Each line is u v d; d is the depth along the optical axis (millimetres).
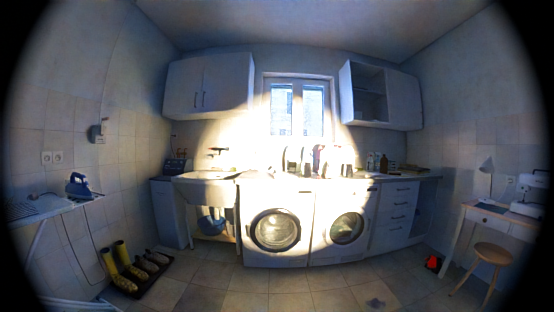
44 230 257
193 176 1533
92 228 599
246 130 1696
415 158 1545
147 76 1140
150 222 1254
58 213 254
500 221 331
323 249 1178
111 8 488
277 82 1777
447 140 1056
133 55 892
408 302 592
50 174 350
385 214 1142
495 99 480
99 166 725
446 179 1061
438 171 1176
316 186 1175
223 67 1333
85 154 605
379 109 1536
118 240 770
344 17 1079
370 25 1099
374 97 1510
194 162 1714
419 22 816
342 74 1540
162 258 1041
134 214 1051
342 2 897
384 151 1718
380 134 1705
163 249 1241
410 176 1150
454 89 887
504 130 439
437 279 669
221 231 1488
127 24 700
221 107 1358
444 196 1064
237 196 1289
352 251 1184
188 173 1436
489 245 396
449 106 988
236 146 1706
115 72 761
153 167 1374
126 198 980
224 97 1352
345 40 1438
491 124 554
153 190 1255
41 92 247
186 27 1189
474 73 621
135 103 1056
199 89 1345
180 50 1585
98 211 679
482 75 548
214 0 906
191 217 1580
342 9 981
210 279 984
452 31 686
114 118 843
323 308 735
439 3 511
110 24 550
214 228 1390
